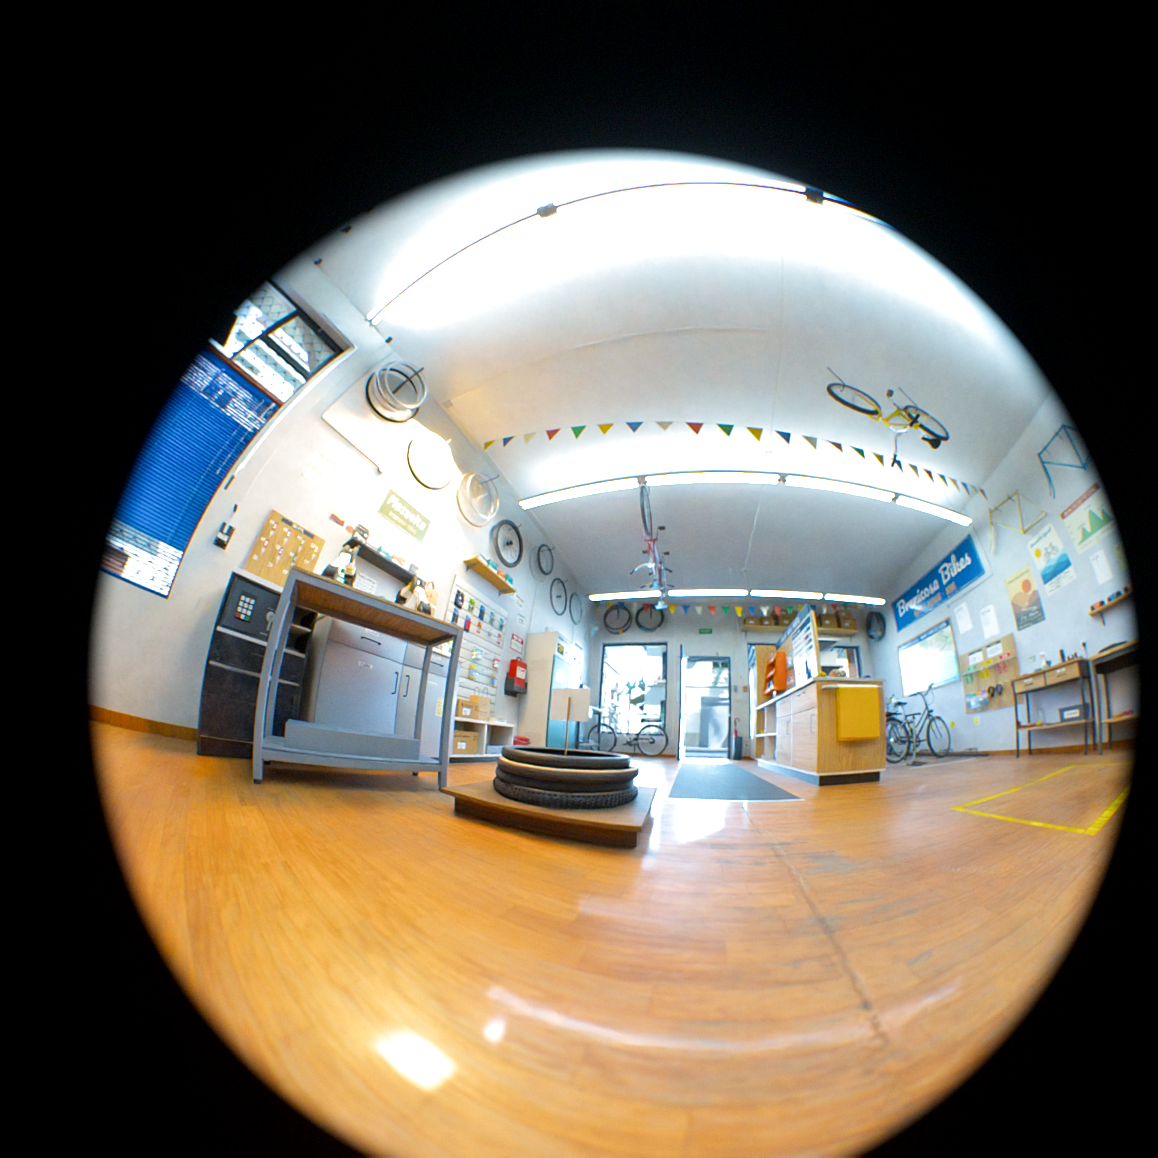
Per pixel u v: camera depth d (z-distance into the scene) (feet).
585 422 7.665
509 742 10.646
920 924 0.695
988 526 4.255
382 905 1.061
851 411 4.806
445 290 2.066
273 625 1.968
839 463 7.118
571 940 1.228
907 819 2.452
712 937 1.242
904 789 4.128
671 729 20.189
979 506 4.384
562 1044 0.514
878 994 0.428
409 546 6.643
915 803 3.006
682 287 2.666
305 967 0.358
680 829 3.544
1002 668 4.836
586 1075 0.379
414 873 1.564
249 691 2.181
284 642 2.733
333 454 3.439
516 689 11.965
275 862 0.831
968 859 0.973
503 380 5.650
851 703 6.015
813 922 1.167
